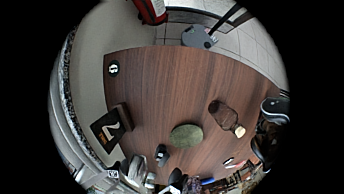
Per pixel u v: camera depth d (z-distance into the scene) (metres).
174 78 0.158
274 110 0.080
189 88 0.163
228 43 0.658
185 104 0.174
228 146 0.217
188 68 0.150
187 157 0.238
